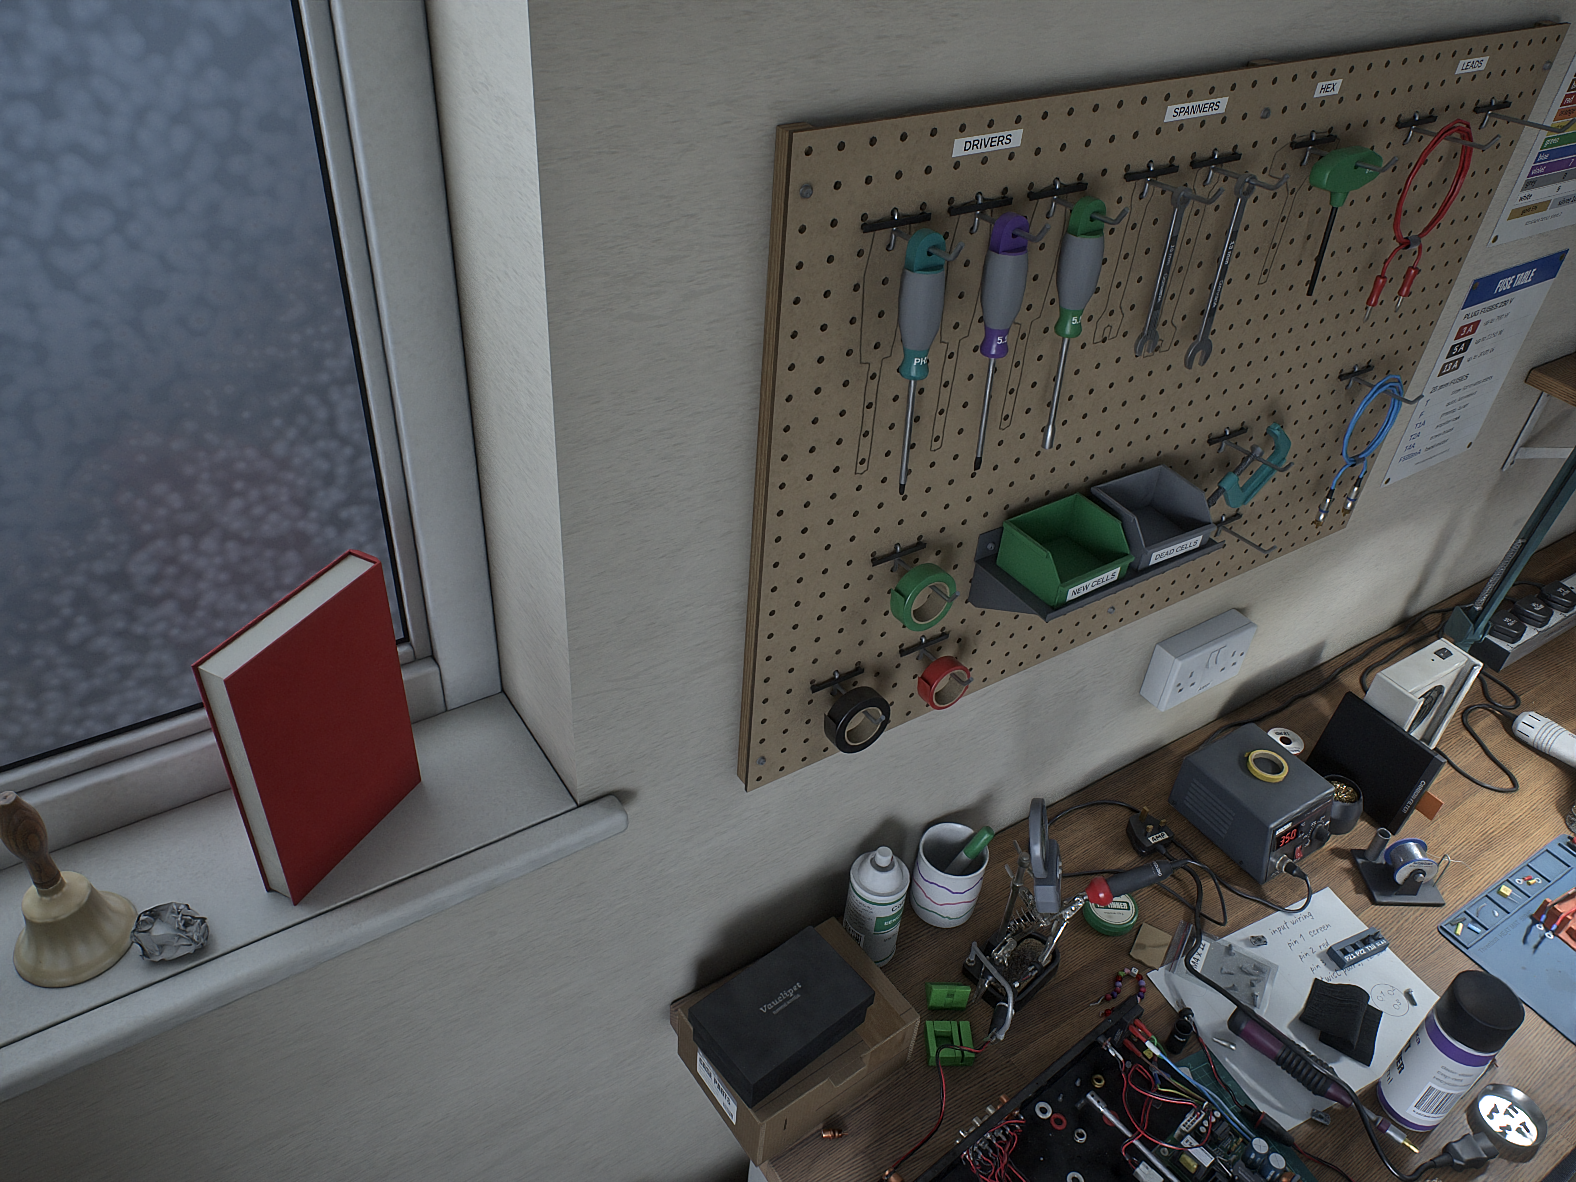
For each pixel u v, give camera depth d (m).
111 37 0.693
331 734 0.892
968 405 0.979
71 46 0.685
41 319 0.755
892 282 0.854
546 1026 1.194
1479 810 1.616
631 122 0.697
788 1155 1.180
